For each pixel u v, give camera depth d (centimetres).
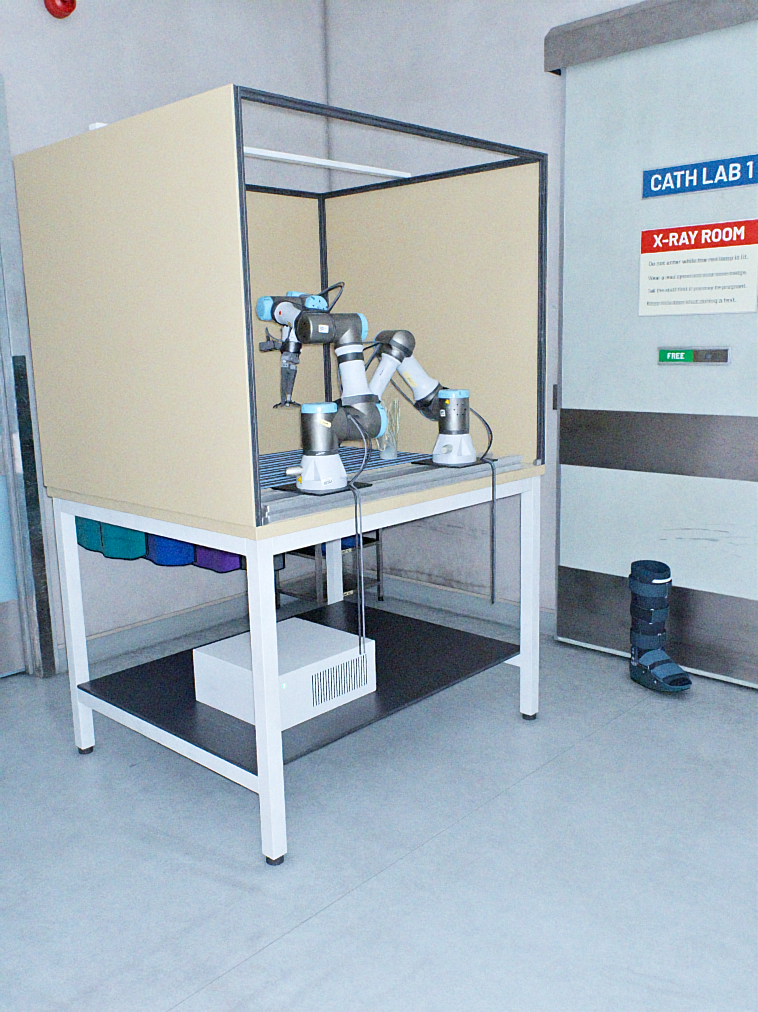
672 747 277.1
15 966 187.6
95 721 307.1
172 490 222.3
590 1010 171.4
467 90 369.0
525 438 288.9
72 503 261.7
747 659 317.6
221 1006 174.9
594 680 331.3
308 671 245.8
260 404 324.5
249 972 184.0
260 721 214.6
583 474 350.9
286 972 183.7
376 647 303.4
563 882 211.1
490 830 233.9
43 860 225.7
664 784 255.0
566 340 347.0
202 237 199.0
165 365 216.2
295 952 189.6
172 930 197.7
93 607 361.4
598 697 316.0
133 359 225.3
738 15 283.5
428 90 382.1
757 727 289.3
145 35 350.7
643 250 320.2
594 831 232.1
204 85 372.5
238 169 188.6
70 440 253.6
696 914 198.4
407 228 308.9
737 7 283.4
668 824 234.5
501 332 289.0
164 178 205.2
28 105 320.6
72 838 235.3
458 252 295.8
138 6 347.2
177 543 332.2
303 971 183.9
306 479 223.1
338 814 243.6
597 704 310.2
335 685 254.1
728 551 316.3
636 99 313.9
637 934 192.4
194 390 209.7
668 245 313.8
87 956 190.1
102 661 364.2
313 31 411.3
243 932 196.4
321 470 221.9
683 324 314.8
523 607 293.0
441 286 302.7
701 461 317.9
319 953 189.1
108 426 238.4
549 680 332.4
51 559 346.0
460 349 301.3
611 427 339.6
